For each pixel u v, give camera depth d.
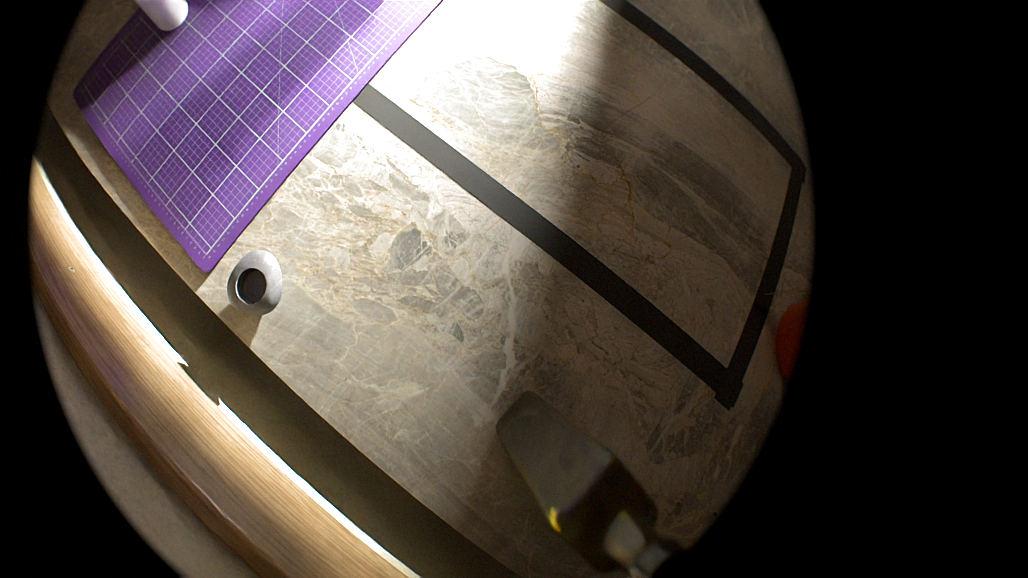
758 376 0.431
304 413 0.580
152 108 0.503
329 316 0.451
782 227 0.471
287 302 0.454
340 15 0.529
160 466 0.269
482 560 0.535
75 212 0.513
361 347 0.444
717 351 0.440
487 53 0.520
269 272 0.429
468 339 0.446
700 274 0.459
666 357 0.440
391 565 0.355
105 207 0.631
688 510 0.400
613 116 0.502
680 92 0.510
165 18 0.499
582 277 0.459
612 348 0.443
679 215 0.475
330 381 0.437
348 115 0.501
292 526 0.311
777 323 0.444
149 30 0.531
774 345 0.439
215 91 0.507
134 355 0.345
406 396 0.433
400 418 0.429
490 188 0.481
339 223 0.473
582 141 0.494
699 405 0.427
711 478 0.407
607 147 0.493
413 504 0.563
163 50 0.522
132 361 0.335
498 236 0.470
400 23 0.526
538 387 0.435
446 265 0.463
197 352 0.492
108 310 0.367
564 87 0.510
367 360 0.441
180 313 0.547
